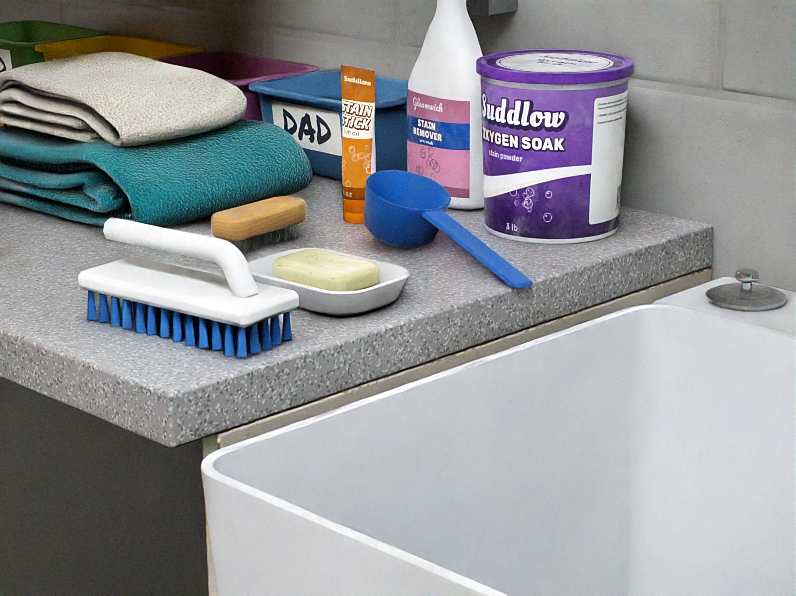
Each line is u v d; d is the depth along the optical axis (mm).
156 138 1576
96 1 2182
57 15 2244
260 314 1211
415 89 1634
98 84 1603
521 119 1476
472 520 1347
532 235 1505
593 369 1429
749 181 1537
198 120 1608
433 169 1629
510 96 1476
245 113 1835
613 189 1515
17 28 2256
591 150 1483
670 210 1606
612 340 1441
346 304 1294
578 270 1437
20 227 1573
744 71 1517
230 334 1219
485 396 1337
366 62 1854
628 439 1477
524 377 1367
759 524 1430
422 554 1311
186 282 1265
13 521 1704
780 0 1476
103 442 1765
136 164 1549
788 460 1400
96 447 1760
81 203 1566
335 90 1866
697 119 1563
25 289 1383
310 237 1532
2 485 1686
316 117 1731
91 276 1287
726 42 1525
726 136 1545
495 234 1532
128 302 1276
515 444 1371
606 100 1477
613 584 1492
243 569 1119
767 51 1496
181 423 1161
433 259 1461
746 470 1431
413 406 1281
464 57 1592
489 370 1336
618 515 1483
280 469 1194
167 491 1840
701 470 1464
